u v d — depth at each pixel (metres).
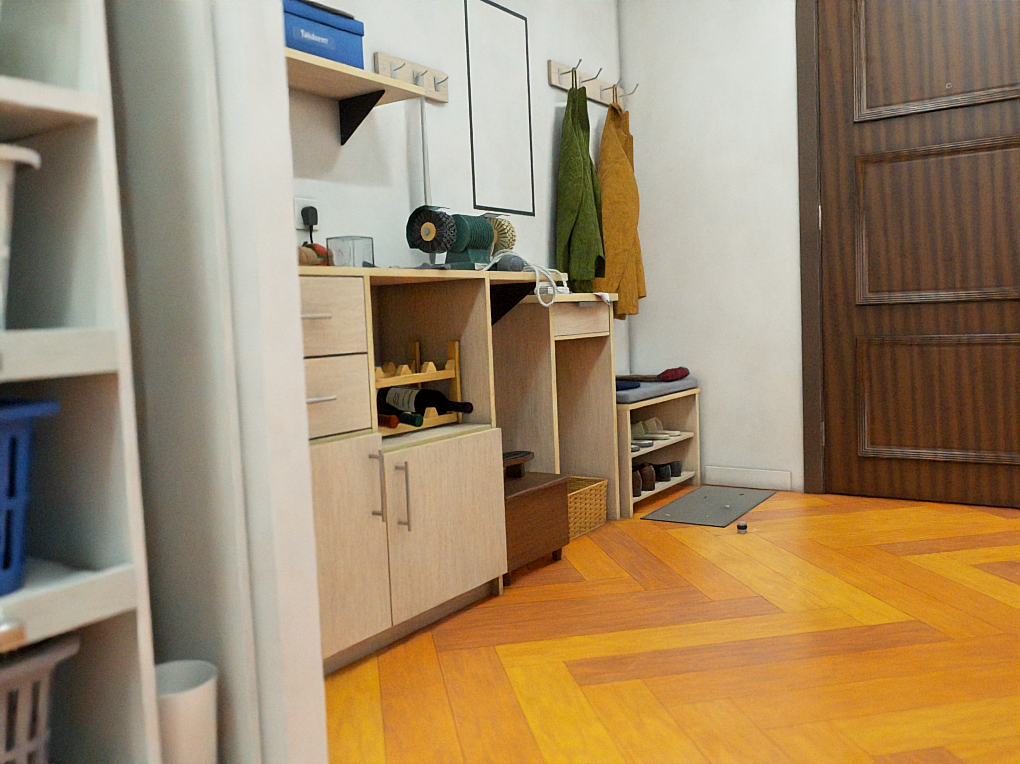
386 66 2.526
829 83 3.285
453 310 2.365
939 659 1.824
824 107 3.303
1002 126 2.979
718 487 3.613
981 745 1.469
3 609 1.043
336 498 1.831
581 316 2.922
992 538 2.706
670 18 3.617
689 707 1.655
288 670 1.341
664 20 3.633
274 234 1.311
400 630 2.075
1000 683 1.699
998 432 3.064
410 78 2.613
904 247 3.184
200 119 1.297
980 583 2.291
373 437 1.922
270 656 1.345
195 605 1.411
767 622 2.077
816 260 3.355
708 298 3.631
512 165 3.098
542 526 2.556
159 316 1.398
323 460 1.800
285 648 1.336
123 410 1.177
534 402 2.809
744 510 3.190
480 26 2.934
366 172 2.490
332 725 1.644
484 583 2.354
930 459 3.185
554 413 2.777
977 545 2.638
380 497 1.942
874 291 3.257
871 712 1.604
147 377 1.432
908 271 3.183
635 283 3.551
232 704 1.378
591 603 2.266
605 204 3.504
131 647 1.213
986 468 3.099
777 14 3.370
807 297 3.387
